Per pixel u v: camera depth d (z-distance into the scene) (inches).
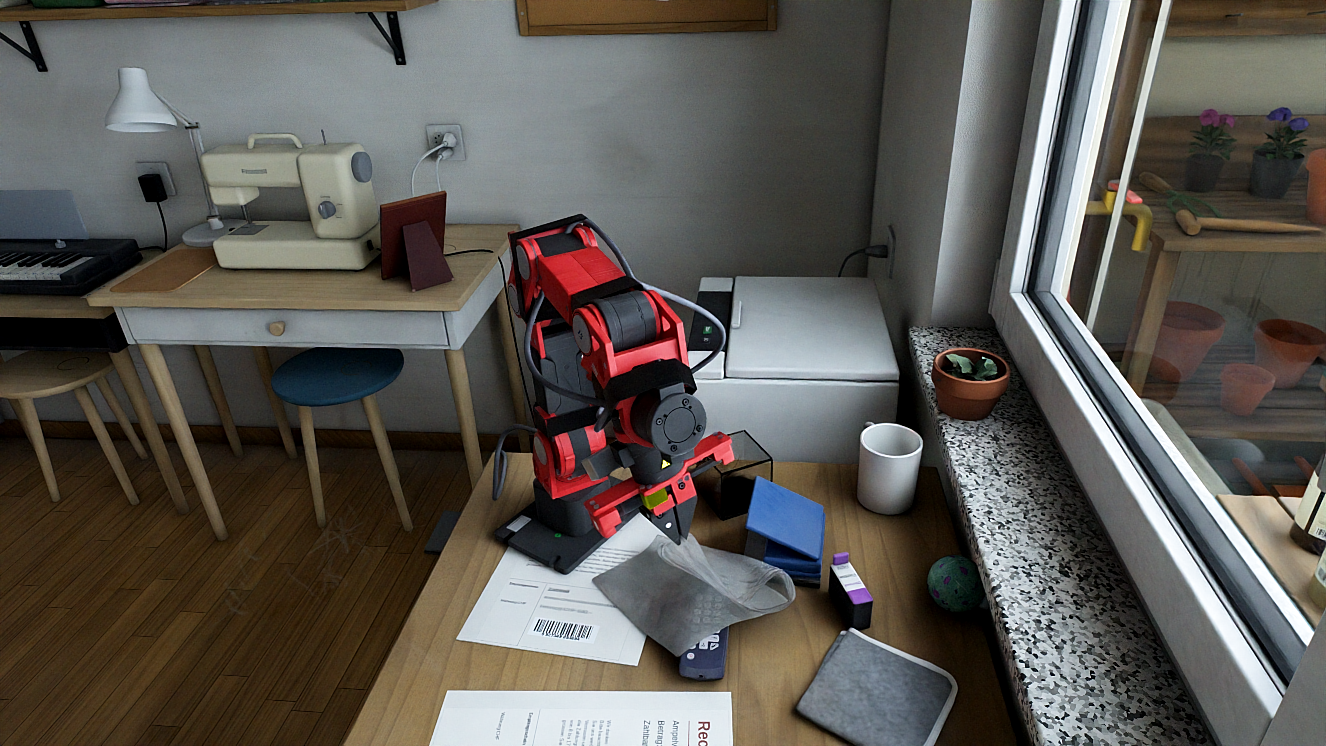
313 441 84.64
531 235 34.53
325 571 83.16
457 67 79.18
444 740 32.01
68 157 88.03
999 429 41.73
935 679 33.39
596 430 31.16
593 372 30.33
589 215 85.08
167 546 87.38
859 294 60.21
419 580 81.56
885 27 73.56
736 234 84.42
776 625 36.61
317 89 81.64
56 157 88.18
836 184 80.85
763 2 73.21
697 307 34.01
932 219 52.13
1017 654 29.32
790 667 34.57
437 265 71.84
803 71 76.08
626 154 81.58
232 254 75.48
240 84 82.21
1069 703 27.46
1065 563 33.21
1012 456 39.68
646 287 32.01
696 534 42.12
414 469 98.07
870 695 32.83
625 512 32.06
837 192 81.23
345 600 79.51
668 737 31.78
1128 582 32.24
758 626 36.60
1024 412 43.03
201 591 81.27
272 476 97.82
